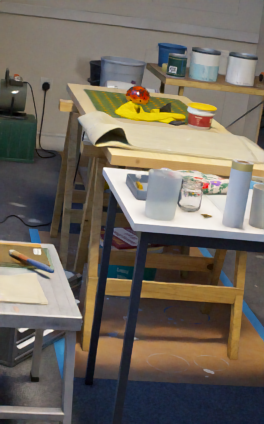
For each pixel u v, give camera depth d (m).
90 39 6.576
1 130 6.214
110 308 4.034
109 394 3.274
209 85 5.127
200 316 4.083
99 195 3.588
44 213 5.239
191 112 3.984
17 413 2.577
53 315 2.551
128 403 3.229
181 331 3.896
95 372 3.424
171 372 3.508
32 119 6.346
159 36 6.641
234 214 2.667
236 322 3.689
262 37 6.753
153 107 4.372
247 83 5.201
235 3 6.651
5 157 6.270
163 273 4.552
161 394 3.327
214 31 6.671
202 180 3.033
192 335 3.871
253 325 4.062
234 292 3.683
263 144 8.015
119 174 3.099
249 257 4.976
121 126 3.793
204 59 5.123
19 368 3.372
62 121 6.713
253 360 3.709
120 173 3.114
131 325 2.712
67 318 2.556
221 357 3.697
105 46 6.606
